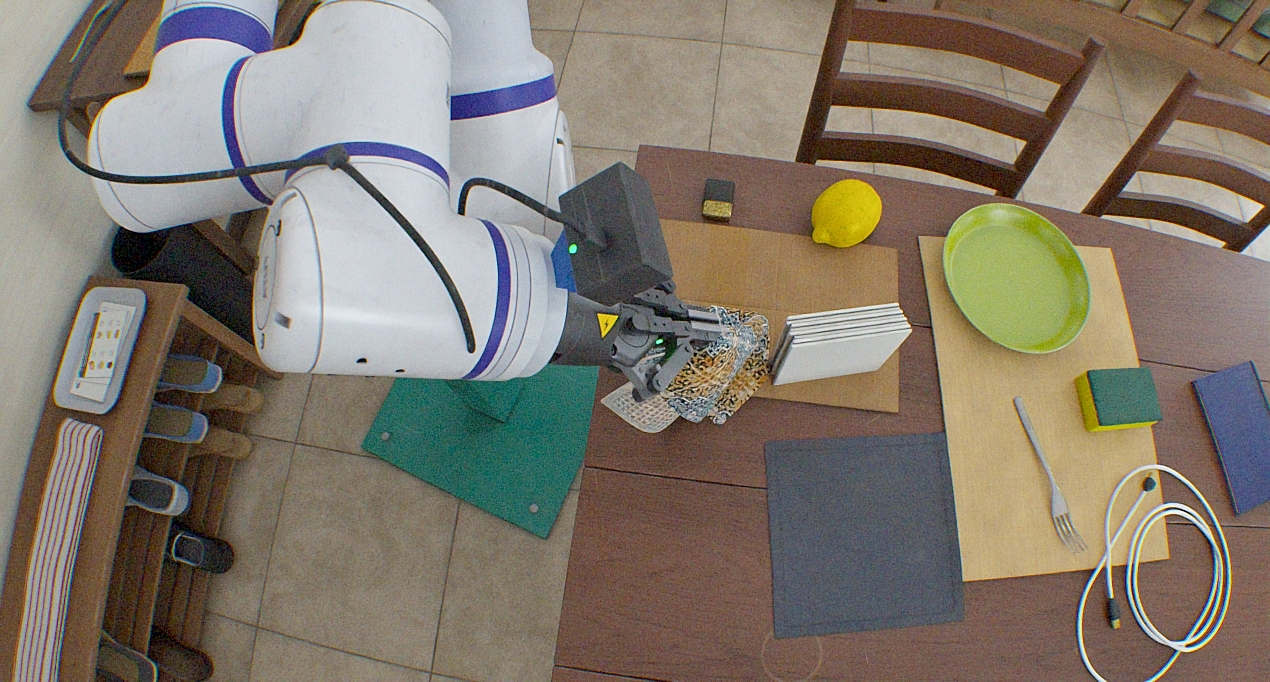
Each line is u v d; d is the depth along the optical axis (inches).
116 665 42.01
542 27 75.03
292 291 11.44
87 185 42.91
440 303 13.50
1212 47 61.93
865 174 32.94
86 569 36.80
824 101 36.73
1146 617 25.33
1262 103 74.67
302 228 11.58
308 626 53.00
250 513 56.22
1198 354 29.74
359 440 58.61
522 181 27.23
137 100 13.08
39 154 37.12
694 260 31.09
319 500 56.74
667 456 28.28
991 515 27.13
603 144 68.95
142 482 47.10
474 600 54.11
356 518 56.27
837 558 26.79
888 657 25.45
